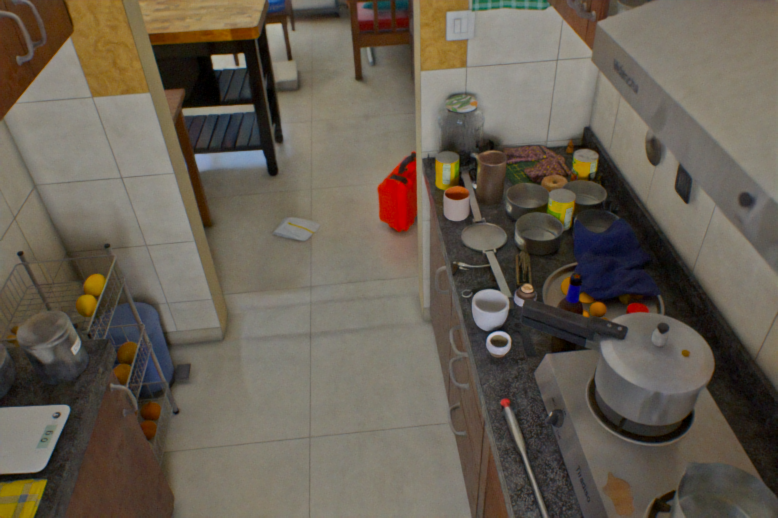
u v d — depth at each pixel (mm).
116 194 2245
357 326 2772
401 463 2242
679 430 1240
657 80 782
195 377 2590
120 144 2125
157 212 2307
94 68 1957
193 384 2562
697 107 712
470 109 2012
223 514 2123
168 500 2042
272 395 2501
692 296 1600
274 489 2186
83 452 1431
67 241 2352
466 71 2072
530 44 2032
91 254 2399
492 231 1902
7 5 1480
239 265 3133
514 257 1809
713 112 693
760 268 1348
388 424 2371
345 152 3940
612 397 1220
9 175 2034
